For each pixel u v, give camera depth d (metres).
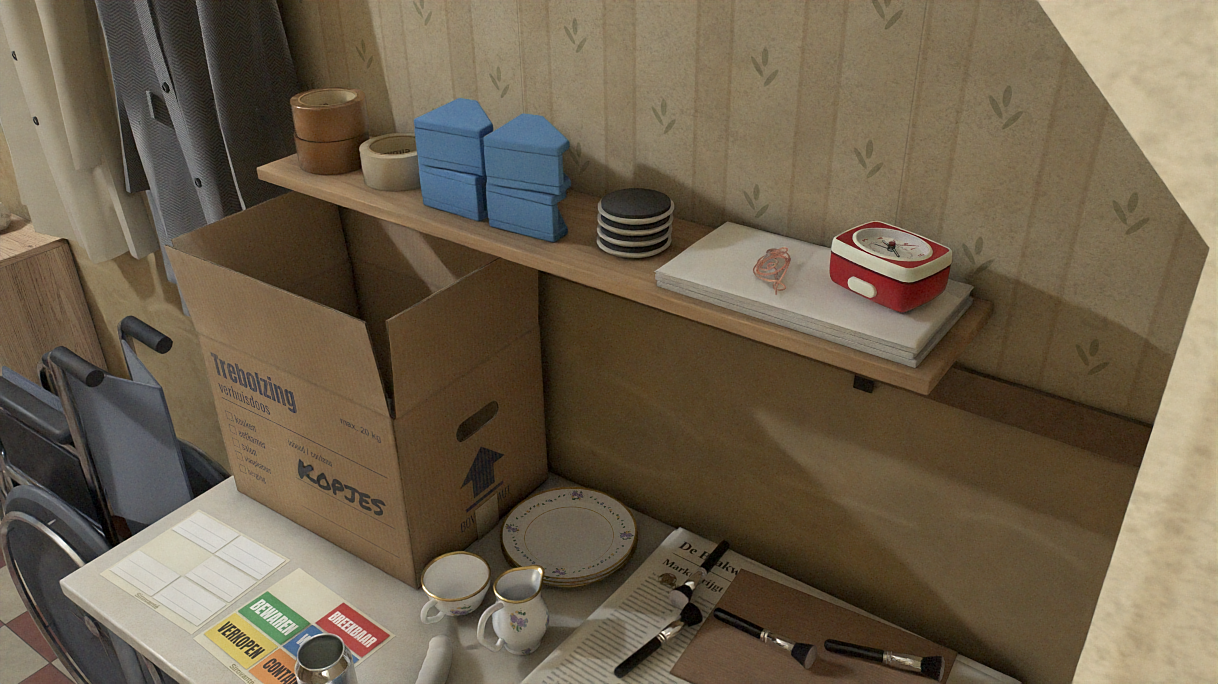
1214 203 0.144
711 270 1.107
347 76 1.544
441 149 1.259
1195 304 0.151
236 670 1.297
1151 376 1.016
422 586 1.346
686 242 1.218
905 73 1.033
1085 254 1.003
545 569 1.405
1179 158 0.144
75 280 2.424
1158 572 0.173
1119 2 0.140
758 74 1.132
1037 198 1.008
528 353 1.470
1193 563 0.169
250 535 1.521
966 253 1.076
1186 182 0.145
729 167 1.207
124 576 1.446
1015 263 1.049
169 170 1.740
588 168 1.338
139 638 1.347
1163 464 0.164
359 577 1.441
